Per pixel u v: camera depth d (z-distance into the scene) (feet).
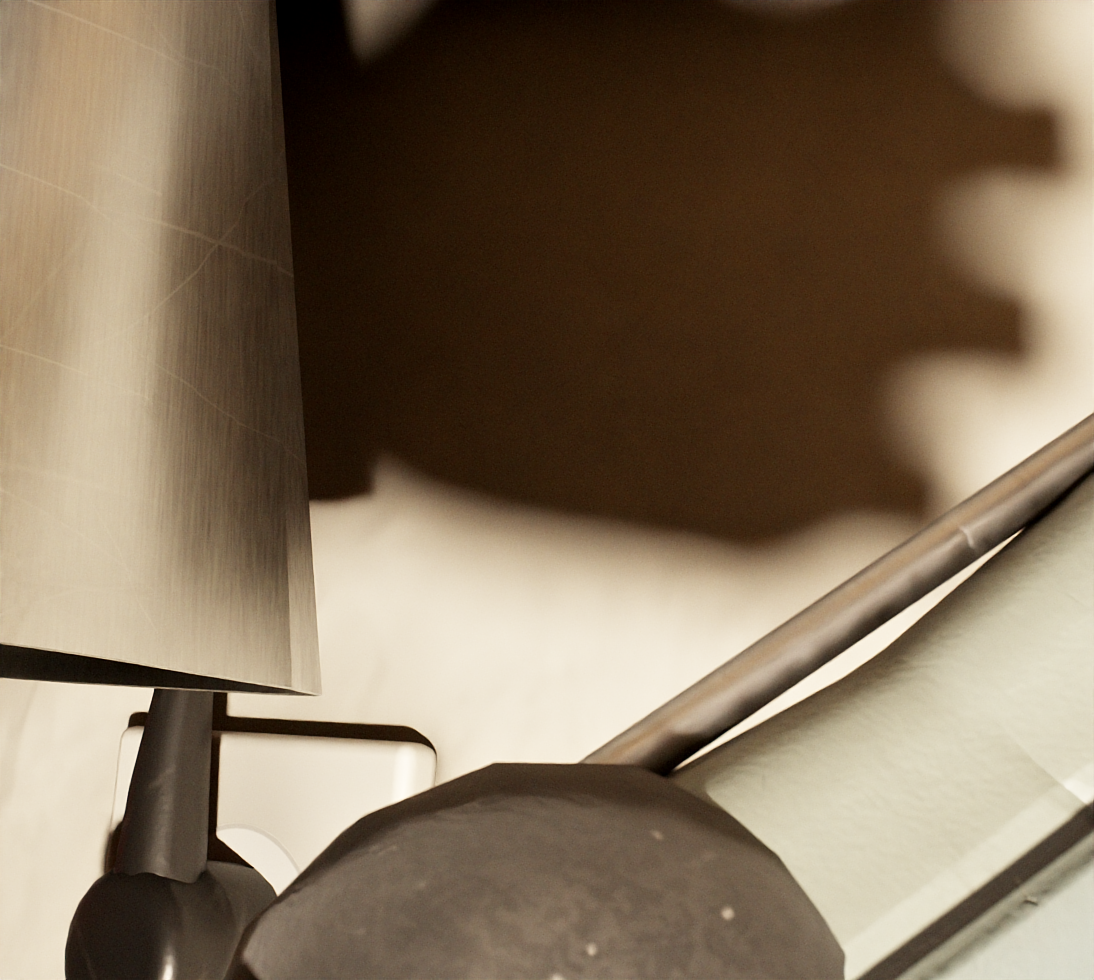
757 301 1.600
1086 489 0.331
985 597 0.321
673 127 1.666
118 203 1.283
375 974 0.279
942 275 1.512
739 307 1.609
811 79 1.597
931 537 0.329
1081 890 0.294
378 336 1.818
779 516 1.565
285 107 1.920
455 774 1.710
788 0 1.618
